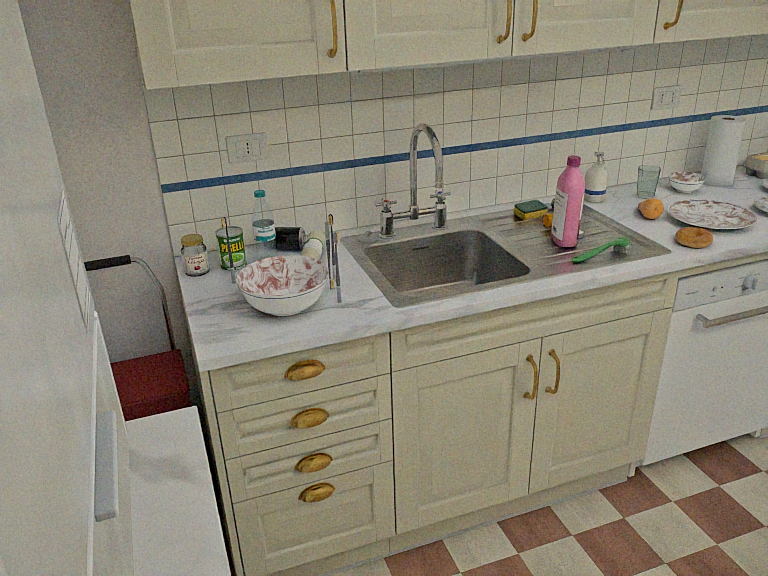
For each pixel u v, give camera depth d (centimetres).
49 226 41.9
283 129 198.3
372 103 204.3
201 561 106.0
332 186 211.0
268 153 199.0
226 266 192.0
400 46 167.0
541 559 212.6
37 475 27.0
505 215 225.0
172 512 115.3
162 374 190.6
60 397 34.8
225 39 153.1
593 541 218.4
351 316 167.8
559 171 238.1
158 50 148.7
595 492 237.5
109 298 202.4
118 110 181.7
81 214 189.6
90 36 172.2
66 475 32.6
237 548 183.9
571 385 202.5
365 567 211.9
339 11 158.5
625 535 220.2
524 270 192.3
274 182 204.1
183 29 149.1
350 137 206.4
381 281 184.0
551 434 208.4
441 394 186.4
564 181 194.8
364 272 189.9
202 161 194.1
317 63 161.8
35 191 39.3
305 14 156.8
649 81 235.3
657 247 198.7
